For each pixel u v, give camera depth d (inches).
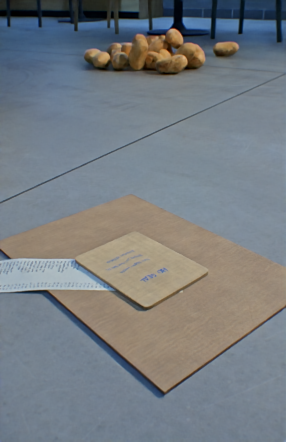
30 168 30.16
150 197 25.75
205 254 19.93
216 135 36.20
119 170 29.59
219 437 11.95
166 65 60.48
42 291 17.92
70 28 135.70
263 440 11.84
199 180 27.89
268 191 26.27
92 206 24.80
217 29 125.79
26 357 14.70
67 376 13.96
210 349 14.70
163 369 13.96
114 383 13.69
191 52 62.63
